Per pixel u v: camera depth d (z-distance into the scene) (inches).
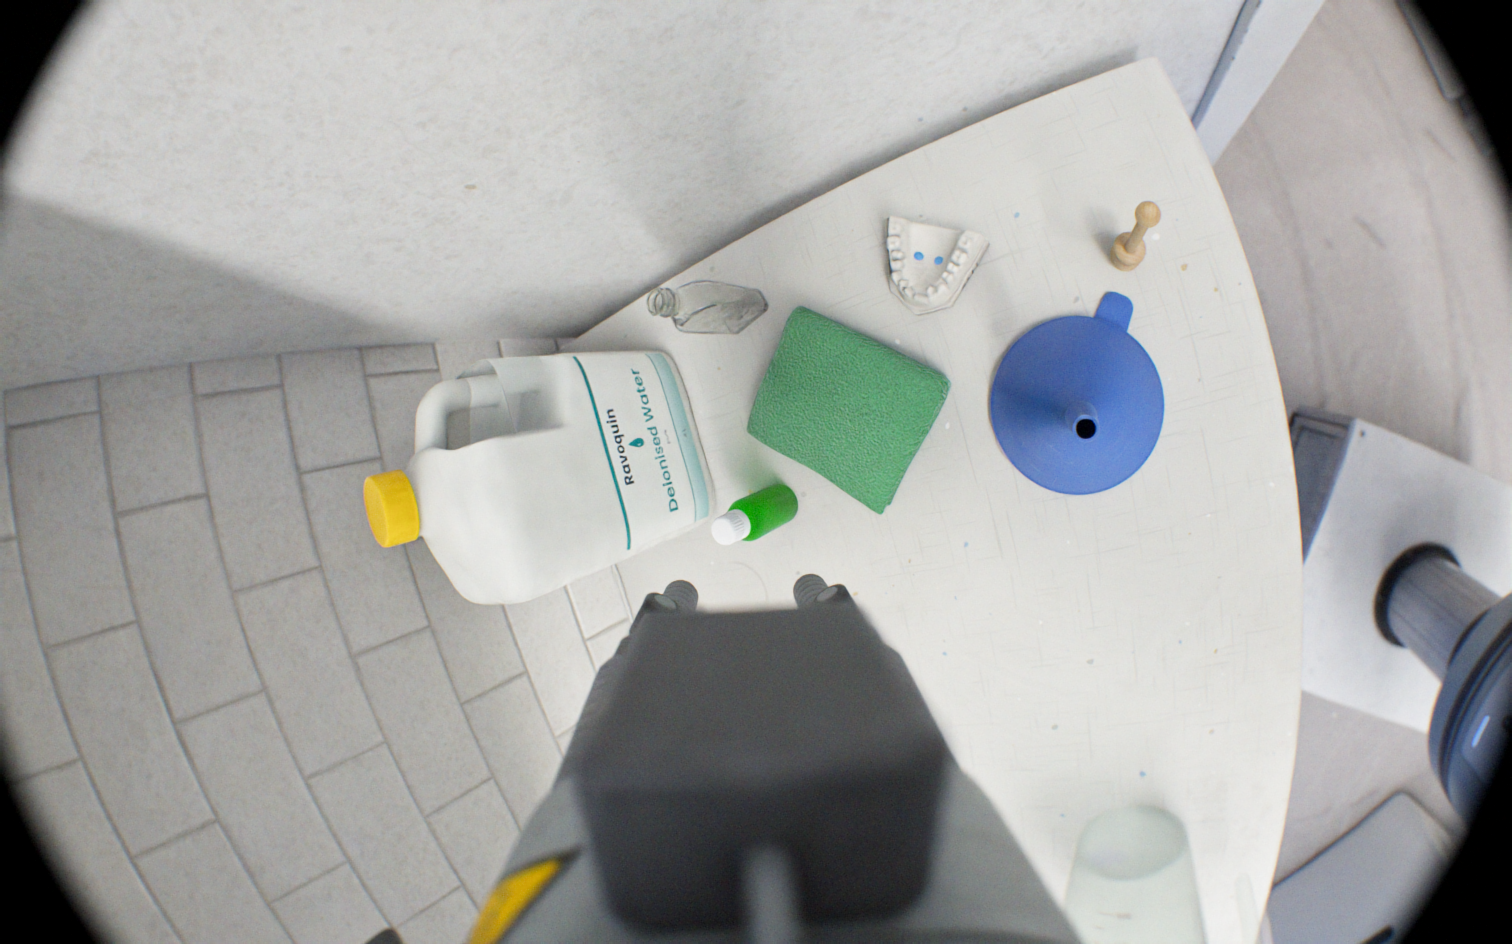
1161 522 10.95
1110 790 12.30
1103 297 10.86
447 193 9.79
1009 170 11.49
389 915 10.90
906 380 13.15
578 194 11.97
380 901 10.90
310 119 5.94
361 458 14.81
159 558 8.98
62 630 6.24
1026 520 12.99
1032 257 11.70
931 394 12.89
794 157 13.23
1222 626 10.21
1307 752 30.41
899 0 7.59
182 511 9.77
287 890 8.90
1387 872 18.87
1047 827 13.57
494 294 15.95
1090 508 11.98
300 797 10.37
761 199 15.40
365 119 6.62
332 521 13.59
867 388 13.75
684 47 7.93
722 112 10.35
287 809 9.92
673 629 2.41
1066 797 13.14
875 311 14.34
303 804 10.36
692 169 12.51
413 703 14.24
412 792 13.22
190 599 9.50
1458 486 15.56
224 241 7.30
